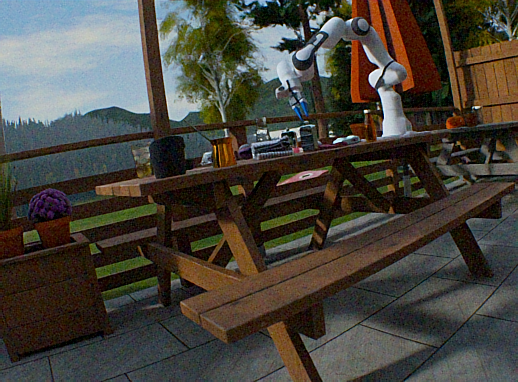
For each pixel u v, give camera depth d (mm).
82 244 1675
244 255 1186
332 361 1286
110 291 2448
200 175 1138
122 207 2223
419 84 2610
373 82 2019
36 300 1544
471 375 998
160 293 2072
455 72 4469
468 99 4612
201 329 1721
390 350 1277
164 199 1572
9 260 1463
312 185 3114
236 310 840
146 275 2312
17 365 1425
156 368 1388
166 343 1607
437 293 1659
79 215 2067
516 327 1177
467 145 4614
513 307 1325
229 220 1220
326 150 1443
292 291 905
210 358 1436
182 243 2330
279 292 912
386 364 1193
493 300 1438
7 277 1465
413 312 1531
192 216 2500
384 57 1891
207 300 924
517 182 3946
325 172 5907
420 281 1846
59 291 1614
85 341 1676
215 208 1285
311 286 917
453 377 1017
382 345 1324
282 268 1094
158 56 2210
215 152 1281
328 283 918
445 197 1710
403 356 1217
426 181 1910
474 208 1413
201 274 1405
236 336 761
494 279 1640
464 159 4406
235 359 1406
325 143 3198
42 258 1570
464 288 1636
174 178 1089
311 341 1463
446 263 2010
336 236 3068
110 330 1752
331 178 2497
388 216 3461
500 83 4163
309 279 969
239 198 2711
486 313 1349
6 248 1537
